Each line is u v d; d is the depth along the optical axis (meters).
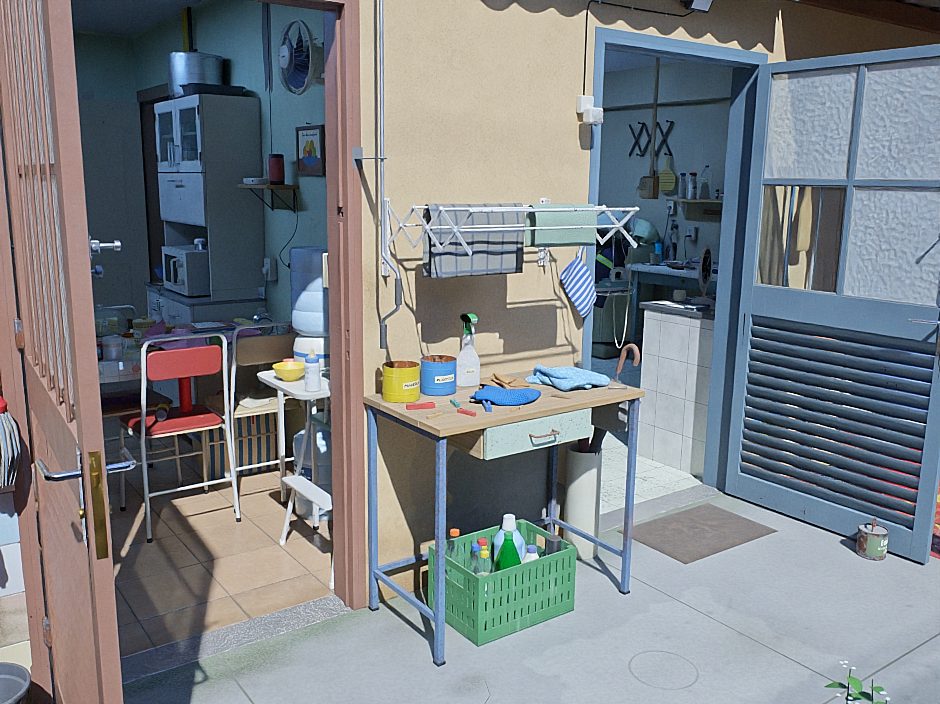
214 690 2.574
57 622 2.251
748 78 3.928
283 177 4.187
